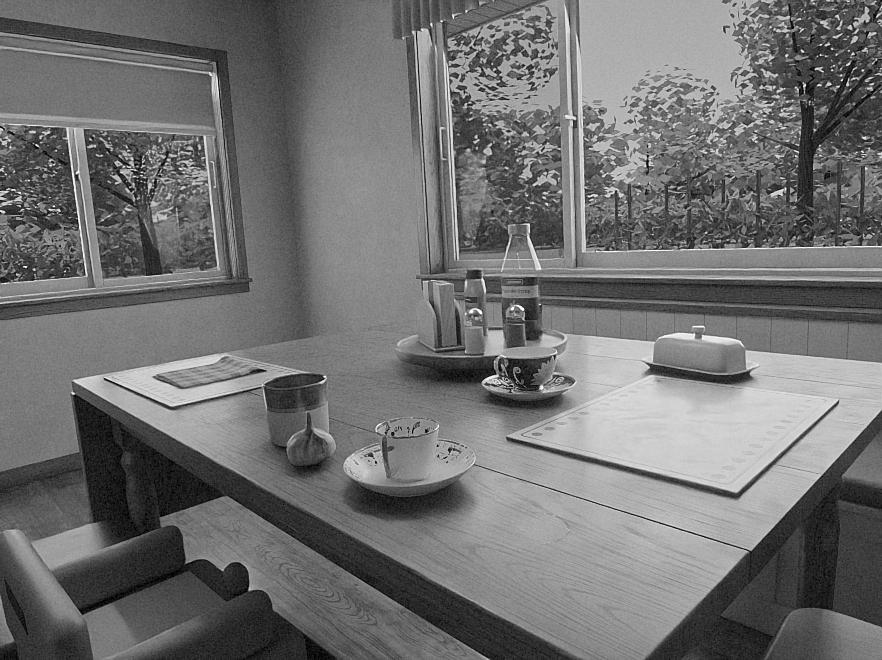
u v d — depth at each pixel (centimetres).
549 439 76.3
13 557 68.7
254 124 345.4
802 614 86.3
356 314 334.6
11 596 66.0
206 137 337.0
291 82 348.0
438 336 122.3
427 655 149.6
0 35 263.9
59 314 285.4
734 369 102.4
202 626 65.9
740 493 58.9
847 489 130.6
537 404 93.8
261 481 69.2
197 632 65.3
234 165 337.6
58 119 281.0
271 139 353.3
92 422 136.9
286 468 72.9
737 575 46.7
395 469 63.8
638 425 79.6
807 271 178.4
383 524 57.1
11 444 275.5
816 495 60.9
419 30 258.8
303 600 176.0
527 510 58.3
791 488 59.2
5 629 93.1
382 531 55.8
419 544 53.0
